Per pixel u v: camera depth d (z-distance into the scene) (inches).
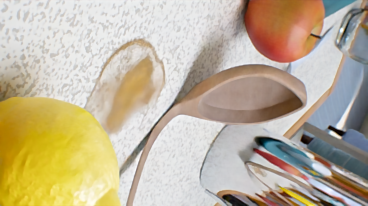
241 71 21.41
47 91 15.97
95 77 17.51
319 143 167.25
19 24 13.99
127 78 19.00
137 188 23.25
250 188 26.89
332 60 38.70
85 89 17.37
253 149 27.15
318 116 189.97
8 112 13.62
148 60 19.57
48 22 14.78
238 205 27.74
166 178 25.14
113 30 17.20
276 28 22.49
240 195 27.25
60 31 15.31
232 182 27.25
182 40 20.87
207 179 27.97
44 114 13.32
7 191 13.09
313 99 39.19
